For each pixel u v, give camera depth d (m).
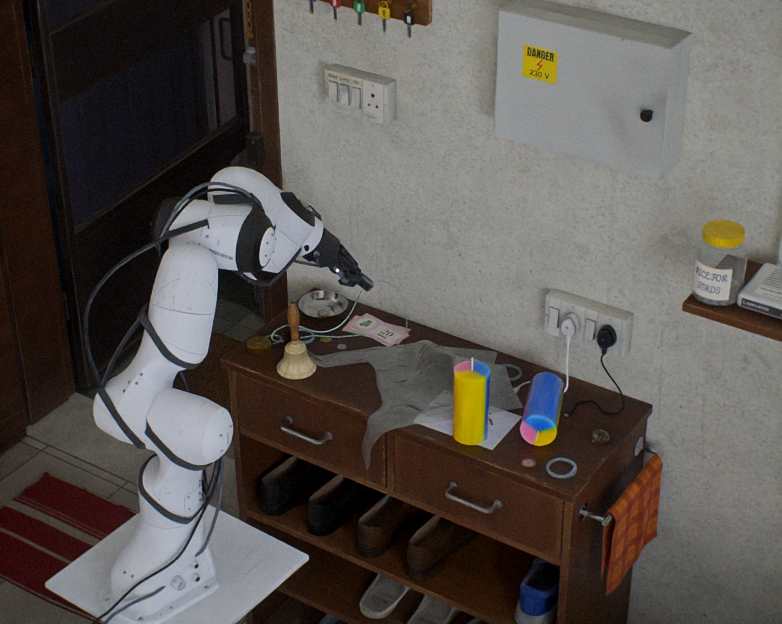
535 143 2.873
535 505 2.948
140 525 2.734
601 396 3.126
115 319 4.646
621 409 3.075
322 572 3.567
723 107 2.717
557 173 2.981
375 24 3.067
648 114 2.684
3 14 3.915
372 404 3.112
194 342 2.579
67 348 4.523
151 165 4.611
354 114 3.155
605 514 2.938
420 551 3.232
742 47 2.645
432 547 3.244
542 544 2.985
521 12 2.771
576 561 3.002
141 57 4.422
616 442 2.997
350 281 3.192
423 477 3.089
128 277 4.650
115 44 4.291
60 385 4.529
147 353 2.585
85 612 3.816
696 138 2.775
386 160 3.211
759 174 2.736
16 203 4.153
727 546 3.161
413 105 3.105
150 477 2.660
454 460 3.018
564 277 3.086
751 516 3.091
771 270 2.732
